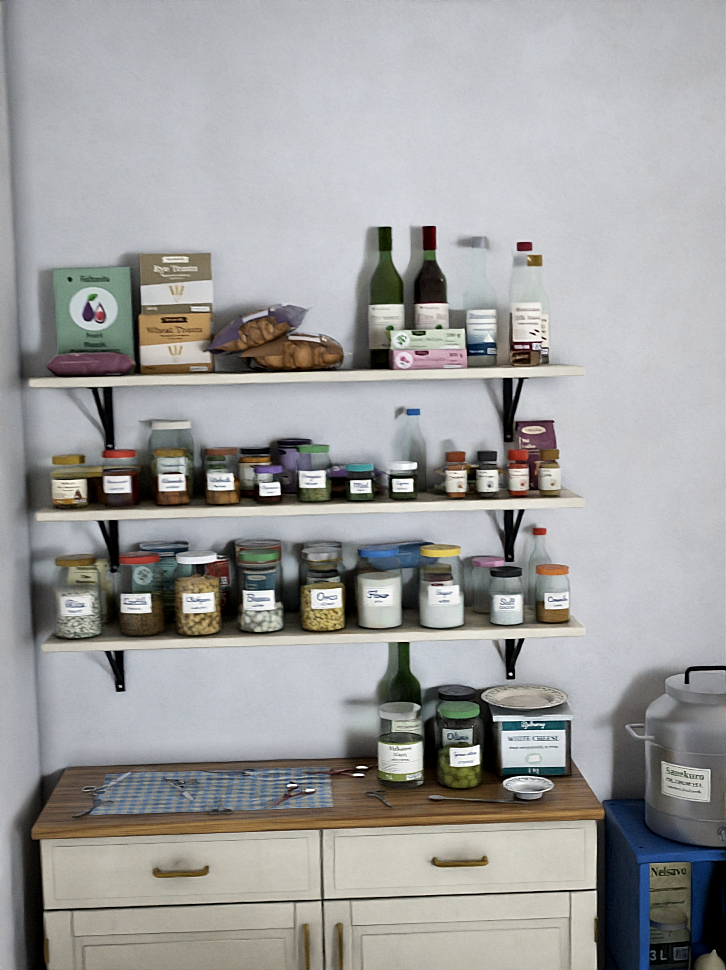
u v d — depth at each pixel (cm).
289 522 298.4
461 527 300.1
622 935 293.4
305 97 288.4
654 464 300.3
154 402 294.3
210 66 286.9
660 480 300.8
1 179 277.1
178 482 274.8
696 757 275.9
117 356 269.6
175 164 288.8
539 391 297.5
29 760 289.7
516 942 273.6
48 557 297.1
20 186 288.0
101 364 269.2
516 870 271.4
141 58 286.1
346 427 296.6
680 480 301.0
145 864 268.2
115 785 288.0
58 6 284.2
